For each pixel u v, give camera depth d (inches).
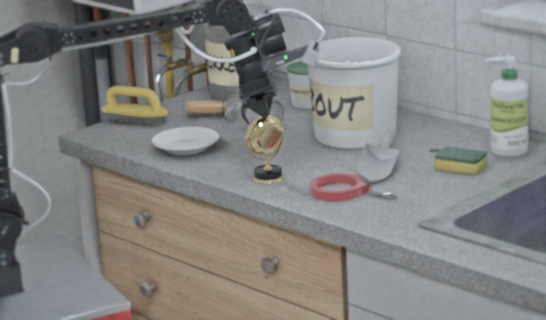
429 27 134.67
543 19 125.36
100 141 134.11
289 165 125.95
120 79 168.88
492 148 125.96
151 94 136.67
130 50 161.37
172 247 132.65
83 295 122.32
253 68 119.07
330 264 118.67
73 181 170.48
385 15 138.09
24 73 162.30
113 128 137.31
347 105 127.31
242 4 117.10
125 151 131.29
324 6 143.16
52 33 116.76
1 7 158.31
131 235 136.49
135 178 132.80
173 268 133.42
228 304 129.32
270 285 124.62
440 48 134.48
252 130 120.89
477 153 122.78
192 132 132.94
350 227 112.85
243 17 117.46
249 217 123.30
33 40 115.70
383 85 127.42
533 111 129.11
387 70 127.22
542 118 128.65
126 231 136.87
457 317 109.32
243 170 125.39
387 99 128.29
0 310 120.46
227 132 134.66
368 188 119.05
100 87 157.66
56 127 167.05
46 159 167.00
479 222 115.80
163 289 135.39
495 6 128.89
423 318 111.82
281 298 124.45
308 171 124.40
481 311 107.47
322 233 114.64
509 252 106.81
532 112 129.22
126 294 139.72
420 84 137.37
